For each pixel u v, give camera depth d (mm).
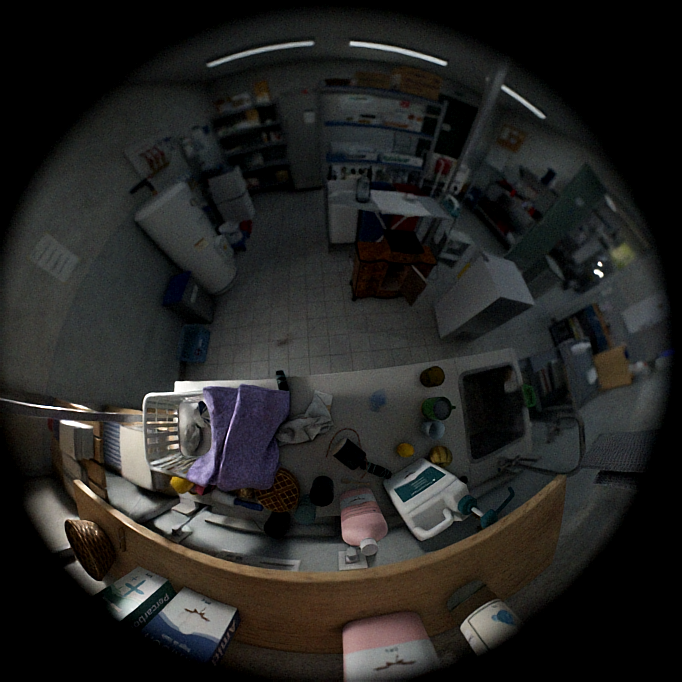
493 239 2322
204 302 1626
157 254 1165
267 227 2328
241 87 912
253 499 503
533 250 1574
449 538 286
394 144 2015
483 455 527
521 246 1568
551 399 873
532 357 975
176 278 1329
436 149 2146
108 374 706
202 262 1400
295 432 532
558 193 876
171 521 346
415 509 305
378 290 1639
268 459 514
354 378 662
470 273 1122
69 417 169
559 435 481
